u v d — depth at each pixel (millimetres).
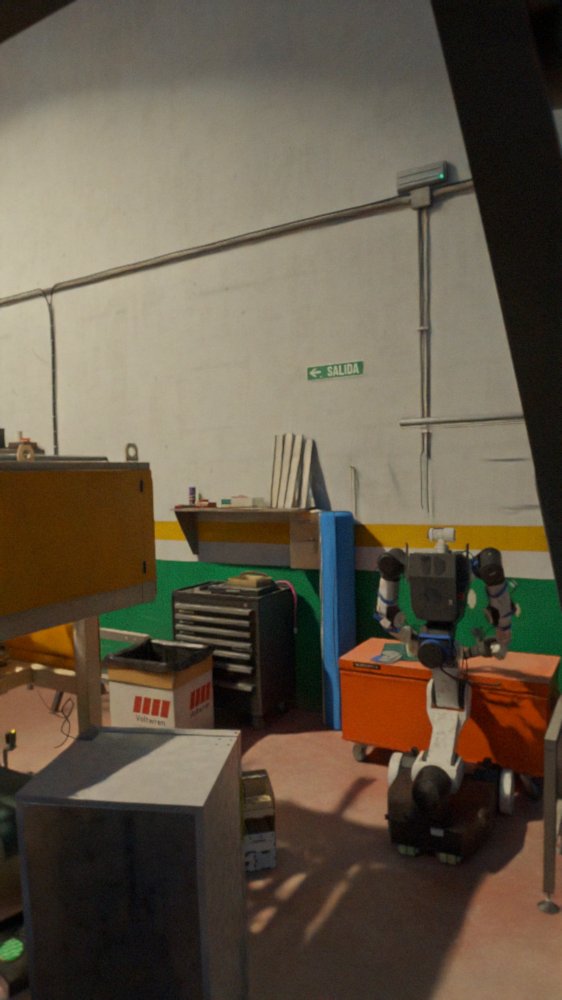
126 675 3788
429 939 2150
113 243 5067
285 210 4281
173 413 4835
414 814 2621
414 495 3927
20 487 2149
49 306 5420
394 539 4004
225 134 4493
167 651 4141
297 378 4295
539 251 320
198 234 4648
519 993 1891
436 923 2229
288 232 4278
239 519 4579
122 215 5008
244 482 4544
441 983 1949
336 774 3421
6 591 2097
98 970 1533
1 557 2082
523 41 311
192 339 4716
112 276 5087
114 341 5105
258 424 4464
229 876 1725
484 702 3150
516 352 331
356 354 4075
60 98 5308
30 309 5590
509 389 3618
